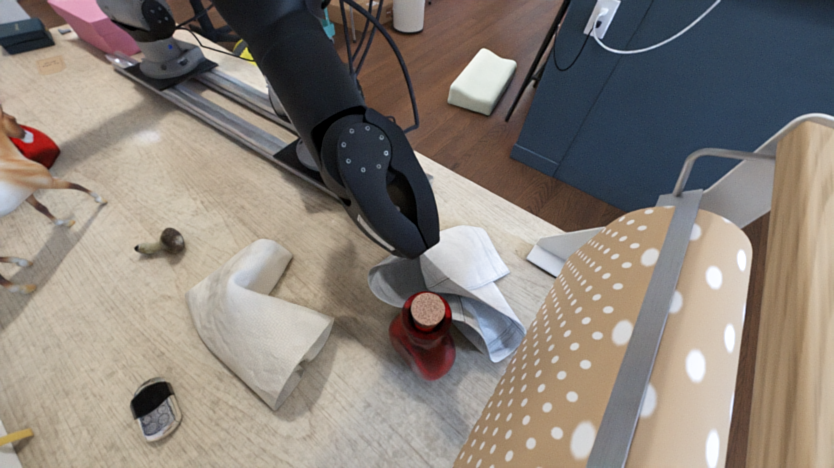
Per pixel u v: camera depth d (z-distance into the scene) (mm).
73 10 677
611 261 253
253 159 532
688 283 209
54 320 361
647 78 1083
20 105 601
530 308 388
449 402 324
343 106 236
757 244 1377
